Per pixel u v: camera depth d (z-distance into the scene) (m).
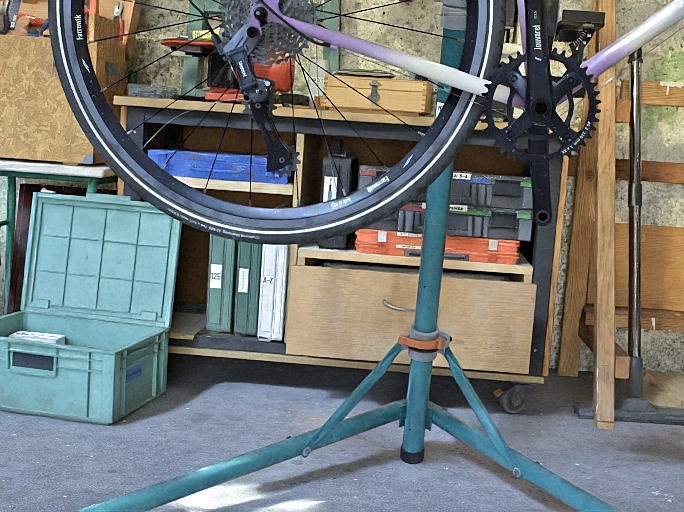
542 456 2.228
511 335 2.376
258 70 2.606
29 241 2.561
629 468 2.187
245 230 1.559
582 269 2.962
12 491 1.817
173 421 2.295
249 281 2.560
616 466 2.194
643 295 2.980
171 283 2.476
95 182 2.578
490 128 1.455
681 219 3.011
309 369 2.864
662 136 2.983
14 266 3.032
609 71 2.546
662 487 2.080
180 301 3.003
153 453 2.071
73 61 1.548
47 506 1.761
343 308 2.395
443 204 1.899
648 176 2.954
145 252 2.506
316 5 1.477
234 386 2.628
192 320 2.743
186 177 2.520
